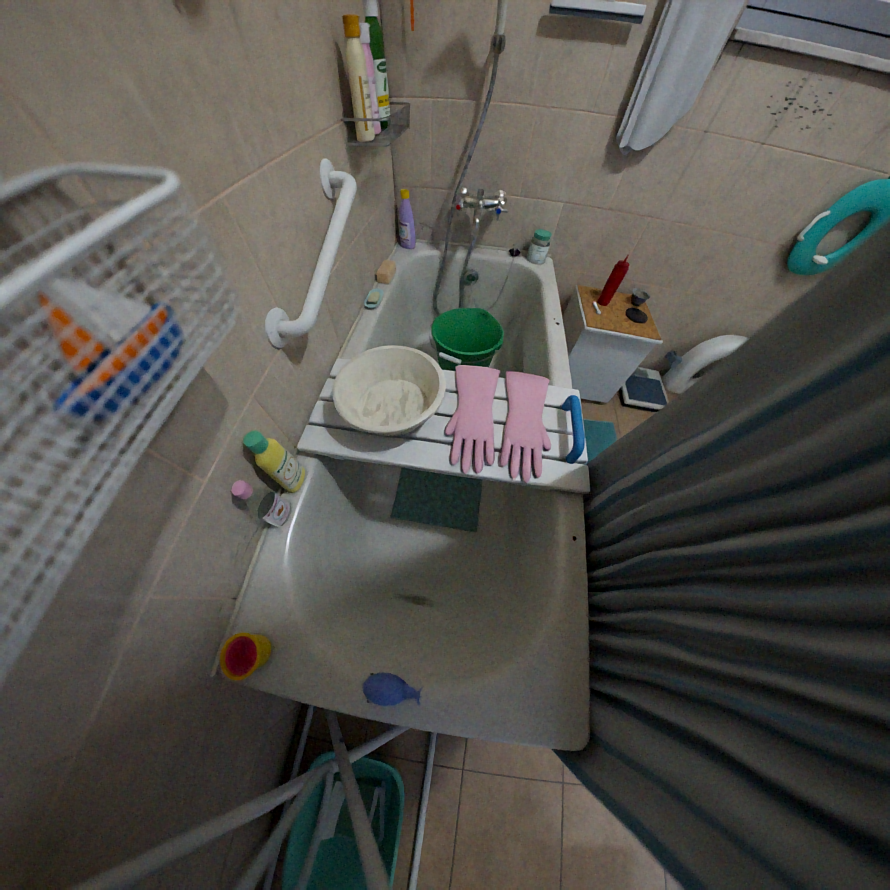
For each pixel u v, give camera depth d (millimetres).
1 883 179
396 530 972
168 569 353
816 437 204
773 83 596
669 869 210
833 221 773
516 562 757
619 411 1438
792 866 156
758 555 251
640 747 316
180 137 271
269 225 441
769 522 264
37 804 208
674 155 773
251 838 585
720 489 303
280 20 351
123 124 219
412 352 663
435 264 1170
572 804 716
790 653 220
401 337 1191
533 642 489
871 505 187
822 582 214
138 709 313
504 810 713
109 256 236
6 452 188
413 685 452
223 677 443
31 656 209
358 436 647
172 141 264
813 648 182
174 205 285
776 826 171
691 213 894
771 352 263
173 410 338
